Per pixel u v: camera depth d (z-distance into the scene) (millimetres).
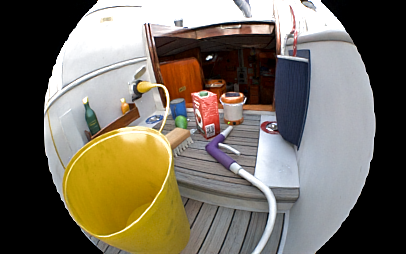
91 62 377
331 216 82
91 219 138
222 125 605
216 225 297
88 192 197
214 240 255
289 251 144
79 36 232
